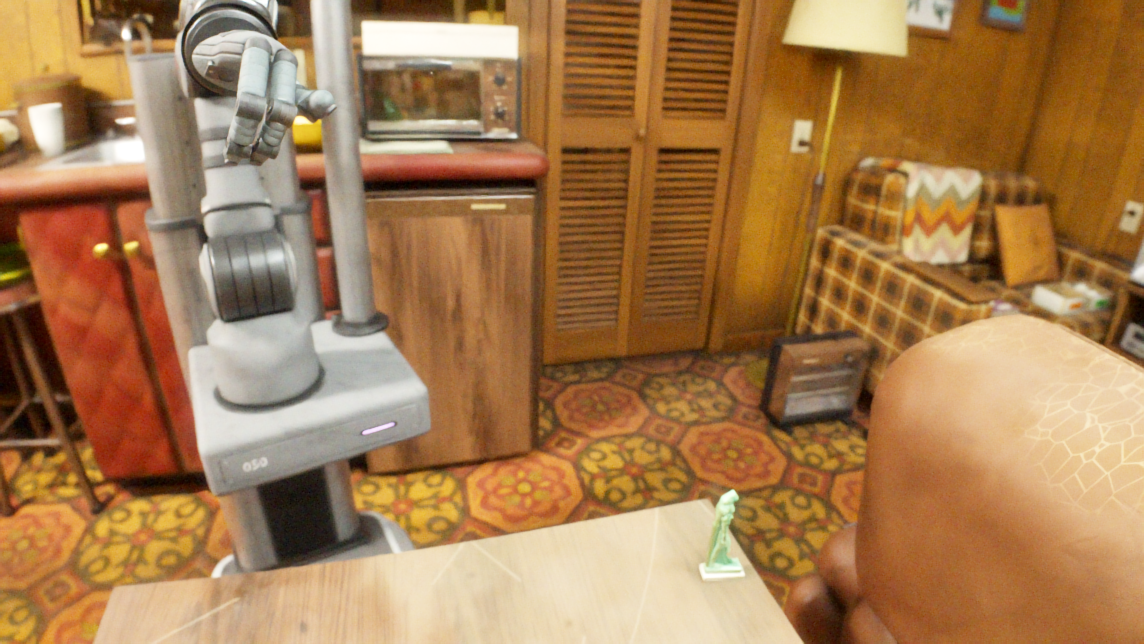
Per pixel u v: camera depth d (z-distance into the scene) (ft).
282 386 2.439
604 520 2.020
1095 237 7.625
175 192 2.589
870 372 6.769
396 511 5.261
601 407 6.941
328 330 3.100
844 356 6.507
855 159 7.685
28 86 4.185
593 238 7.122
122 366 4.432
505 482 5.699
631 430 6.568
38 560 4.251
